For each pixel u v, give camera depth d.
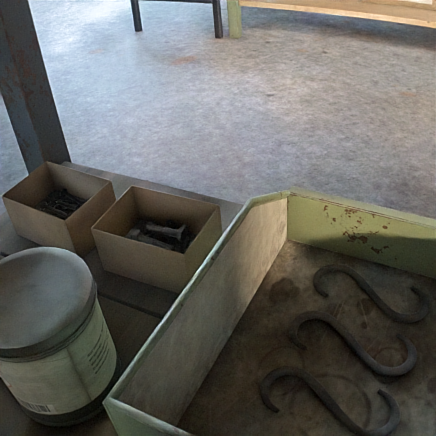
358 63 1.419
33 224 0.560
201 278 0.359
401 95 1.248
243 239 0.428
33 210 0.540
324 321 0.462
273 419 0.390
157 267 0.496
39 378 0.352
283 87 1.319
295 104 1.239
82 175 0.590
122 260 0.515
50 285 0.367
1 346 0.324
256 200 0.427
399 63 1.408
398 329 0.447
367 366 0.420
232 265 0.419
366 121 1.153
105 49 1.660
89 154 1.128
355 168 1.009
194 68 1.461
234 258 0.420
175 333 0.348
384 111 1.186
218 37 1.641
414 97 1.236
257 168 1.033
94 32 1.822
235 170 1.033
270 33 1.656
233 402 0.405
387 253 0.502
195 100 1.294
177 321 0.347
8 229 0.610
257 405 0.401
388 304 0.471
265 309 0.479
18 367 0.341
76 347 0.355
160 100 1.311
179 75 1.429
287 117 1.190
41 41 1.809
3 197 0.561
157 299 0.505
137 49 1.629
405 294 0.478
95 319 0.374
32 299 0.357
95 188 0.592
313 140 1.102
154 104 1.295
